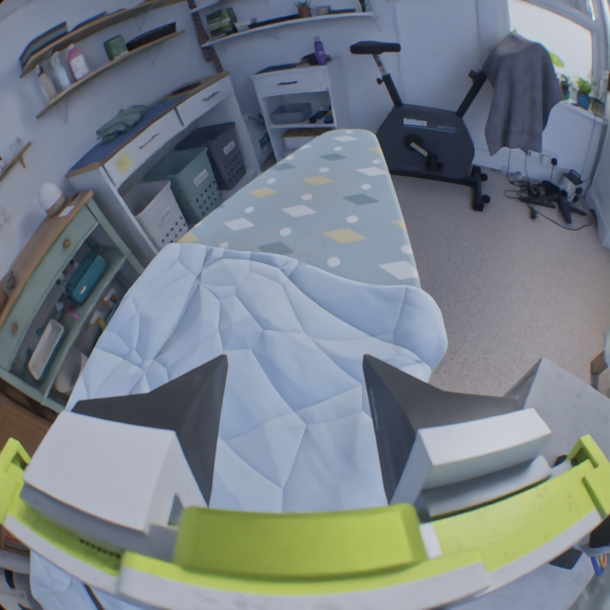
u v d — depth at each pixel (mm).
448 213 1589
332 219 386
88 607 119
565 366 983
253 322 315
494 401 76
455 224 1533
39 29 396
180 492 59
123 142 972
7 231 836
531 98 858
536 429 60
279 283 338
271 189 451
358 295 311
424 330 273
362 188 414
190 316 337
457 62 1284
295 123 1835
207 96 1363
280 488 219
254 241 388
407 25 1191
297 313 313
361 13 1083
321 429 243
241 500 216
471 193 1662
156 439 59
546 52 629
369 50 1110
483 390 1034
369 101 1776
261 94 1666
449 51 1242
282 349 289
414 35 1238
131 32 1000
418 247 1484
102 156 947
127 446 55
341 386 262
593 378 907
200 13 1355
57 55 595
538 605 139
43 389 884
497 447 57
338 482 214
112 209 1191
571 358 992
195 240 416
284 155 2083
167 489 52
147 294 371
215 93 1369
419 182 1786
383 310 296
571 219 1343
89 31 681
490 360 1093
